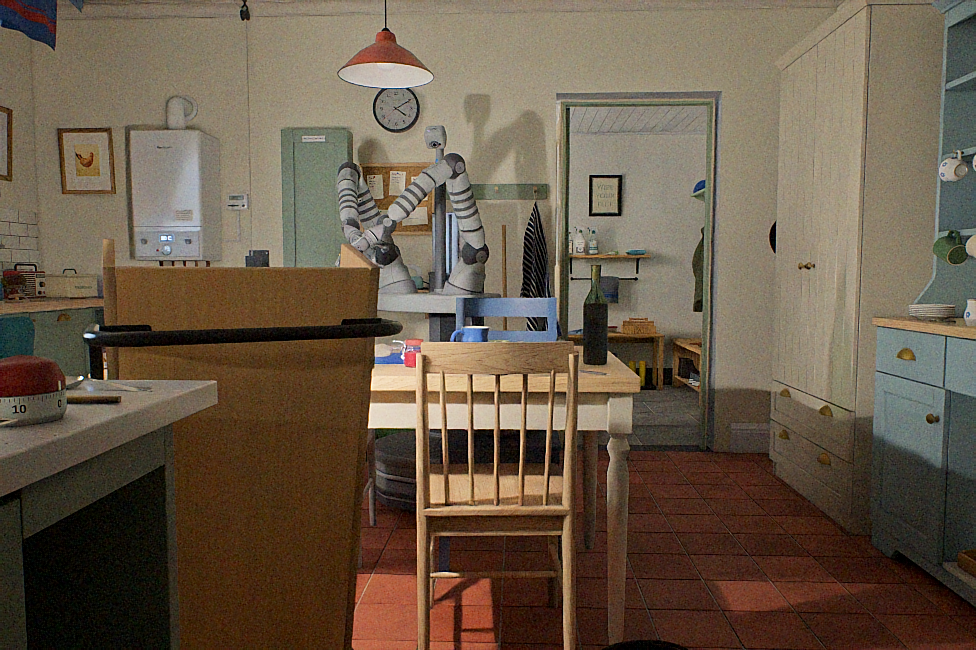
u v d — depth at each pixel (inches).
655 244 266.02
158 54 167.06
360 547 101.47
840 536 113.76
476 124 165.01
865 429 112.85
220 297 48.16
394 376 76.47
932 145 109.16
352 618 61.75
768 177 162.98
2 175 158.15
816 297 125.81
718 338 166.22
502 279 160.00
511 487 78.82
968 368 86.49
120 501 32.40
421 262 167.97
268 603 57.57
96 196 170.25
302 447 54.41
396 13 163.62
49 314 138.55
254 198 168.60
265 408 52.10
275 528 55.65
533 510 71.90
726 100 162.12
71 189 170.08
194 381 35.28
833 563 103.13
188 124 167.98
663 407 224.02
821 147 123.95
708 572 100.02
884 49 108.42
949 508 92.26
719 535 114.19
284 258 163.31
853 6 110.95
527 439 101.74
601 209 265.56
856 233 111.02
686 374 253.95
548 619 86.39
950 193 105.86
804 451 131.62
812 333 127.46
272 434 53.00
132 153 157.98
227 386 50.34
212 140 163.72
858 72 110.55
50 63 168.35
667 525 118.74
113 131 168.89
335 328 47.23
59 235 171.36
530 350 68.84
